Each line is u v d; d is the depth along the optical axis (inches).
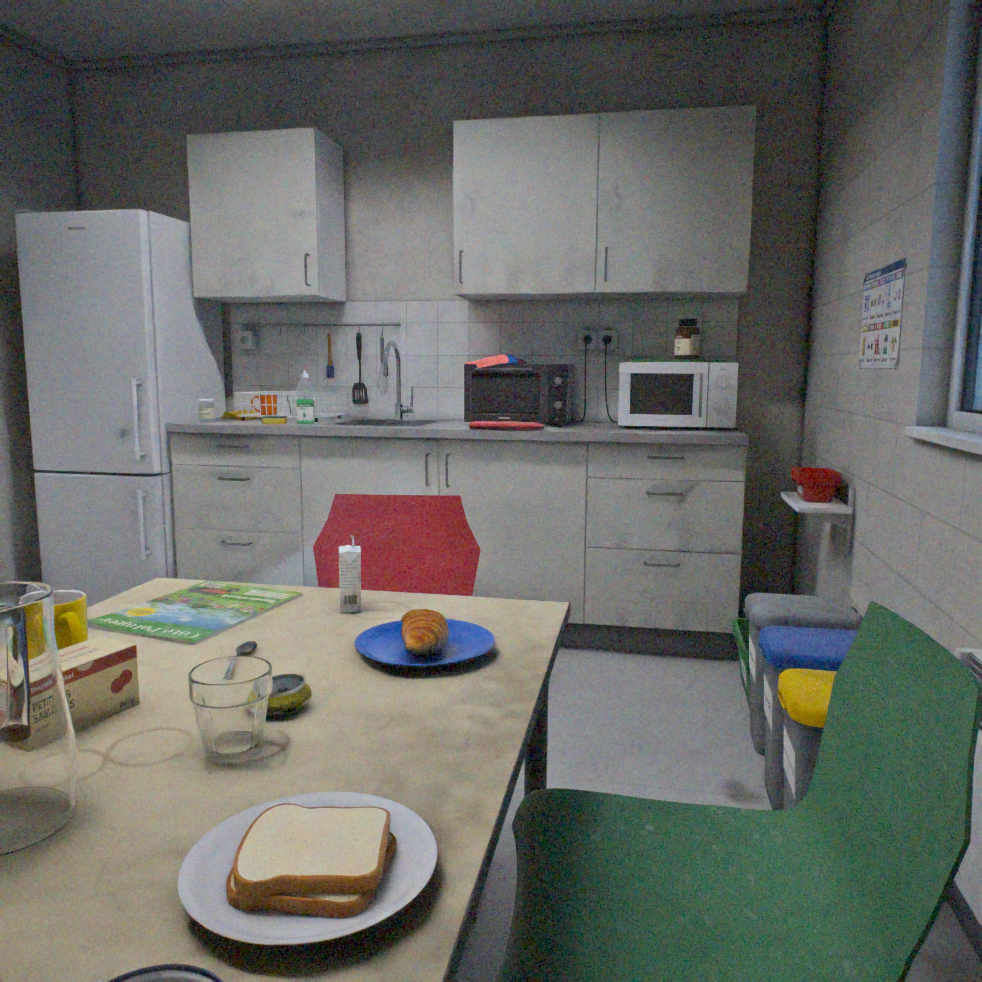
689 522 123.56
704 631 127.84
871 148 102.05
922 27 83.88
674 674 120.73
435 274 148.24
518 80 140.76
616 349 143.59
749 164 123.63
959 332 78.46
